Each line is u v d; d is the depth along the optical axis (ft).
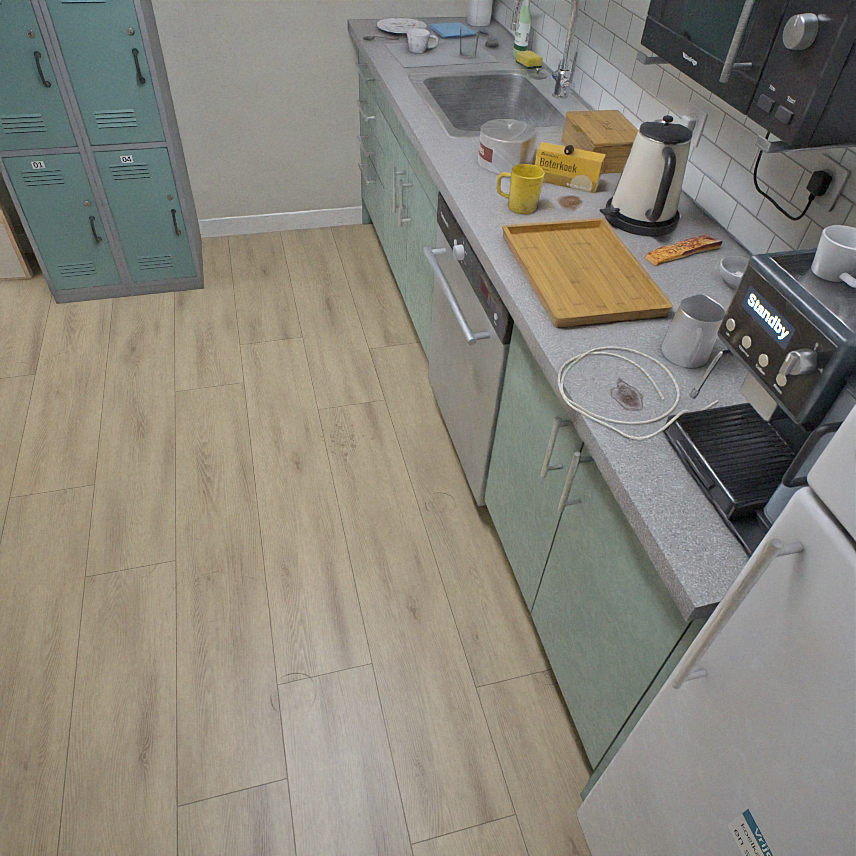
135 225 8.766
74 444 7.510
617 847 4.325
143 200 8.569
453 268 6.278
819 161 4.453
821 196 4.480
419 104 7.064
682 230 5.444
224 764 5.267
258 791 5.144
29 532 6.677
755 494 3.329
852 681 2.208
